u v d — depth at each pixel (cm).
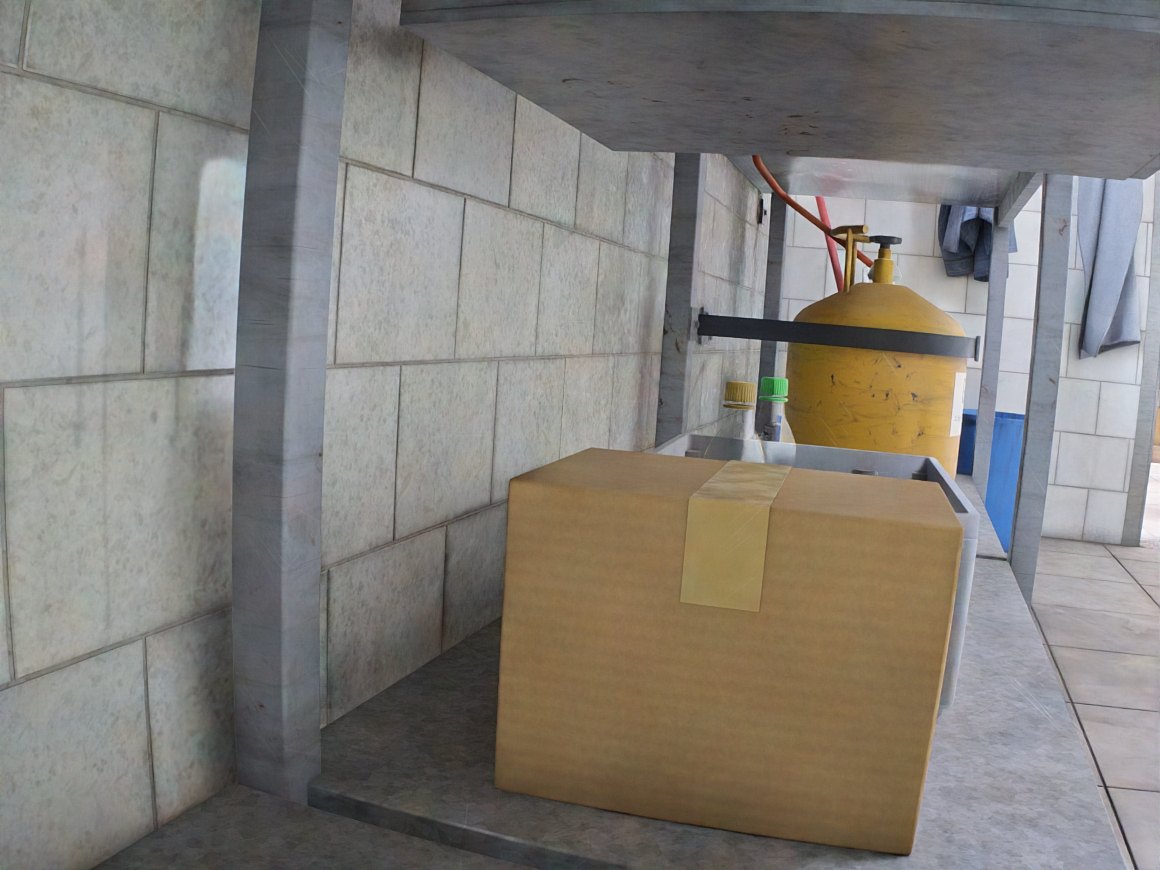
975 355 152.8
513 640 59.0
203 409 57.4
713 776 56.4
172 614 56.2
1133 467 252.5
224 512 60.3
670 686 56.5
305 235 53.6
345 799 58.0
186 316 55.0
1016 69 52.1
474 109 87.6
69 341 46.5
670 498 55.6
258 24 57.3
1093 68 49.3
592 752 58.3
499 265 97.0
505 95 93.6
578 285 119.7
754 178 219.2
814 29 49.9
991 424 225.2
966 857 53.8
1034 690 82.9
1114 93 53.4
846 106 66.8
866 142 78.6
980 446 226.5
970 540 72.9
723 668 55.6
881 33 49.2
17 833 44.6
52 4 41.8
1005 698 80.8
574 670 58.1
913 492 62.7
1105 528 256.7
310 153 53.0
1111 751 116.2
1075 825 57.4
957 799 61.5
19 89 41.0
